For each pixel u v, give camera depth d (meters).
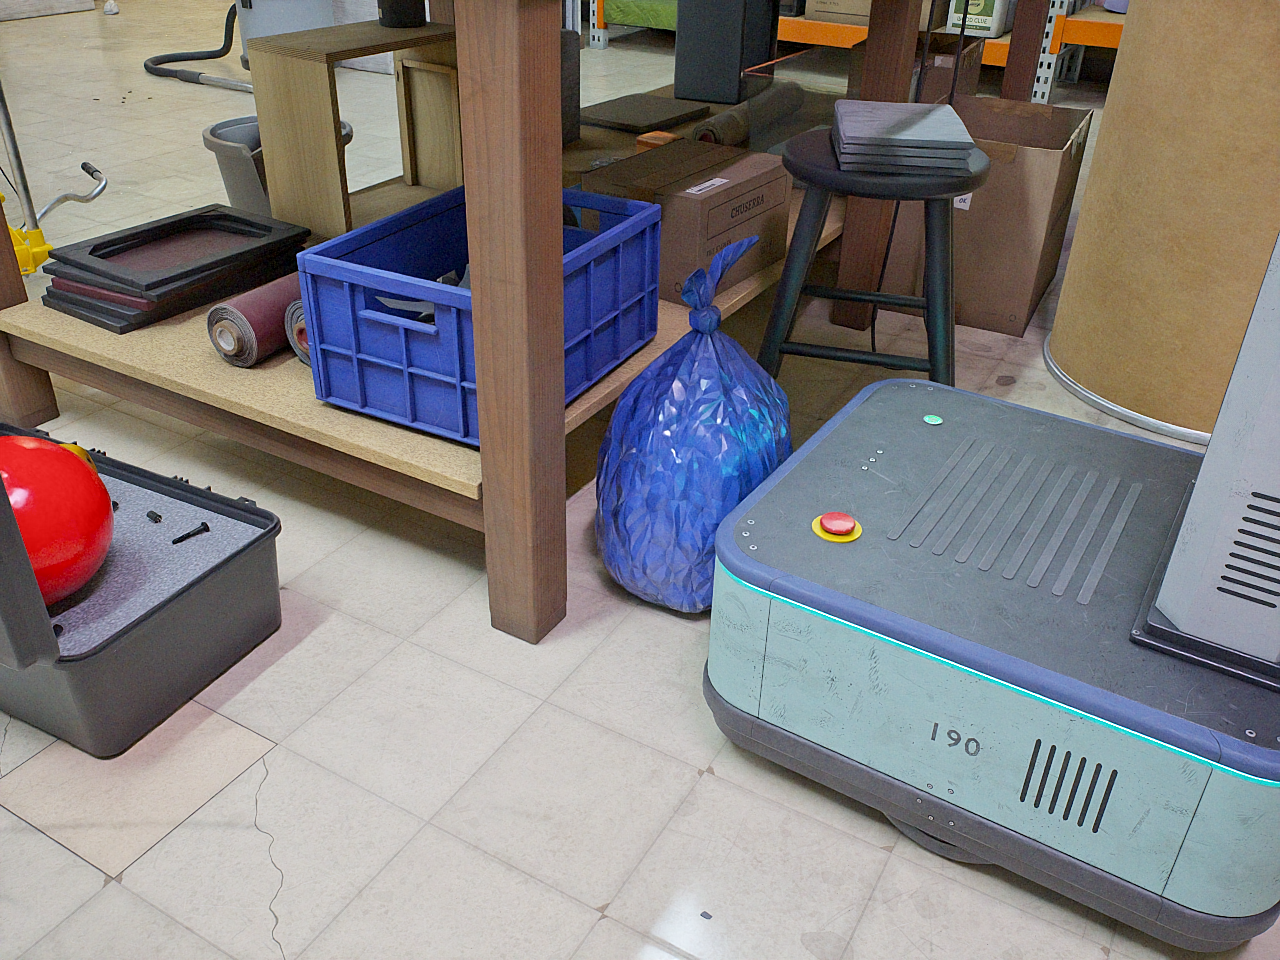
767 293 2.286
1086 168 3.219
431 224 1.464
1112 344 1.812
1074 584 0.977
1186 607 0.884
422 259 1.465
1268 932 0.975
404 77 2.045
